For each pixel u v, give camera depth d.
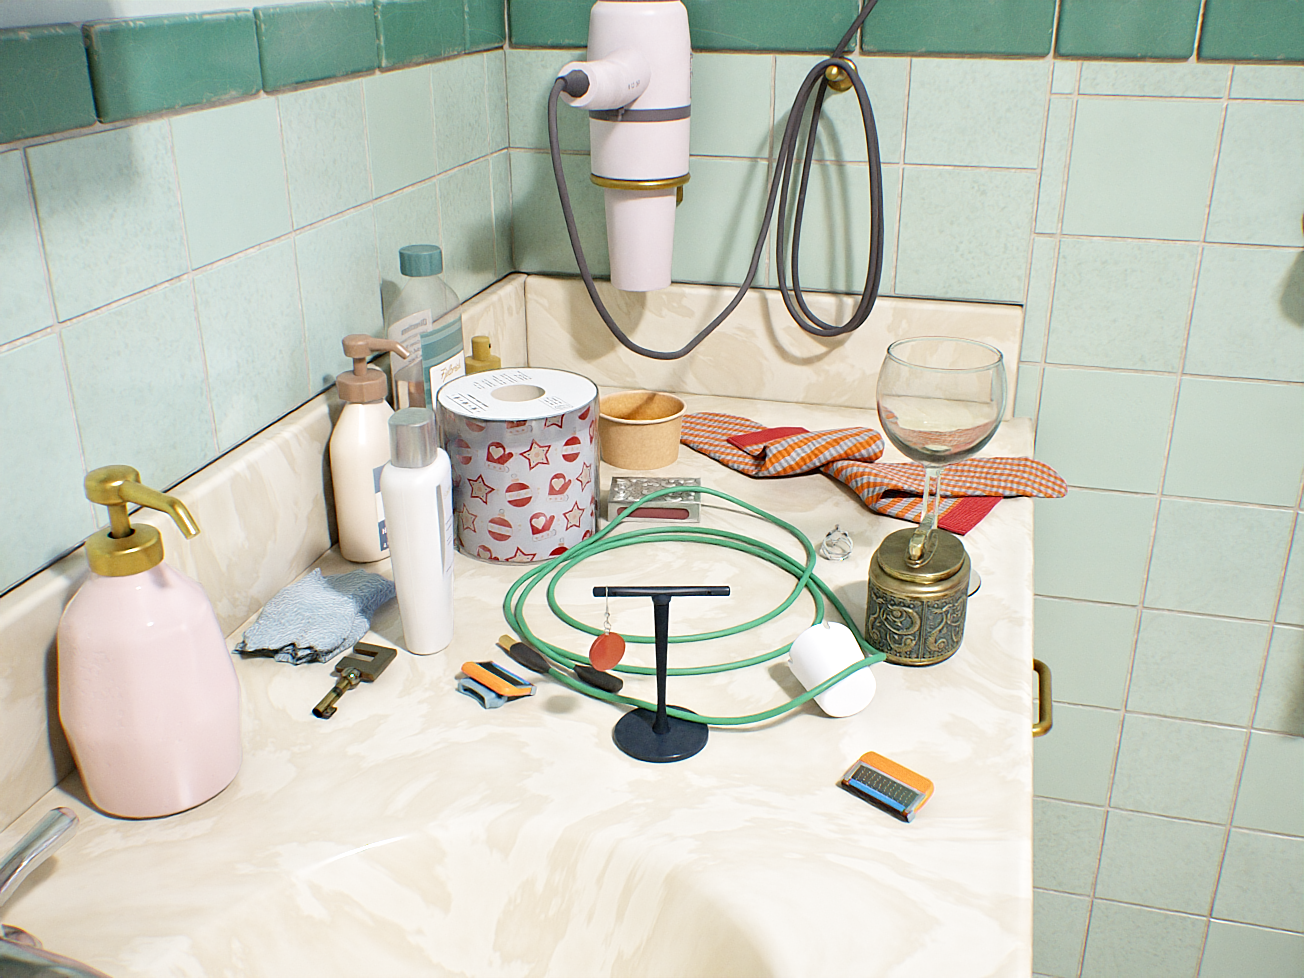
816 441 0.987
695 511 0.915
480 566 0.857
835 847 0.591
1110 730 1.215
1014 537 0.896
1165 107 0.996
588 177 1.139
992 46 1.008
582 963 0.604
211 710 0.602
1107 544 1.145
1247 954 1.270
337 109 0.855
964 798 0.625
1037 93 1.016
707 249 1.136
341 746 0.666
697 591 0.638
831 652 0.686
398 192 0.956
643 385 1.189
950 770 0.646
